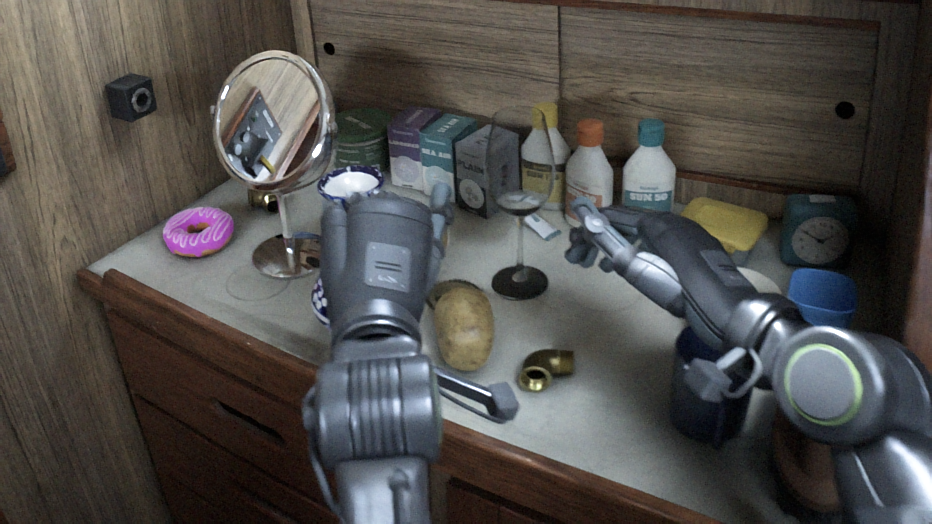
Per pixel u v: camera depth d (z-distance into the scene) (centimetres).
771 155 87.6
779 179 87.5
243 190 122.8
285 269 98.7
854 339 38.6
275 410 83.9
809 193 83.8
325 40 133.3
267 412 85.2
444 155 107.8
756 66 86.4
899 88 73.6
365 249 57.1
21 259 98.7
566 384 70.5
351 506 39.6
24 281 99.1
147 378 103.7
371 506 39.1
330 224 59.7
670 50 94.0
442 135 107.8
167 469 111.1
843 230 74.0
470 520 67.2
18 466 98.6
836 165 81.9
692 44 91.7
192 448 102.2
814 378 39.4
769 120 86.8
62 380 104.2
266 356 79.1
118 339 105.7
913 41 71.5
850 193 81.3
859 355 37.8
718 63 89.9
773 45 84.3
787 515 50.6
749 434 58.4
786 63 83.7
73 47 103.4
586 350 74.6
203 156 122.9
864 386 37.0
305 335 86.1
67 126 103.4
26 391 99.6
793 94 83.9
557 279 87.5
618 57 99.4
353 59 130.3
